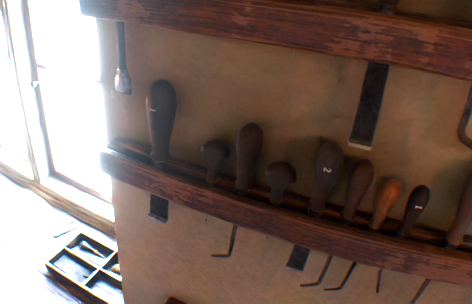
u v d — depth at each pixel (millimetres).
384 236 328
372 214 365
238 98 438
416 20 253
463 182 290
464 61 229
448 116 289
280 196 406
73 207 1350
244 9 342
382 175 352
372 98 307
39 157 1412
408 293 359
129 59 519
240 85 431
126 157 527
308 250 404
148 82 513
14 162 1572
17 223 1299
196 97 474
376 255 327
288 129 410
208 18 368
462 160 287
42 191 1441
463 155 285
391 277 372
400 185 341
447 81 282
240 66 422
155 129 477
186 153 516
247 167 418
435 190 314
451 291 316
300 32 316
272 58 395
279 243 469
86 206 1304
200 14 371
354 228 351
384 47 272
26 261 1128
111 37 525
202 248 565
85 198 1347
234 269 539
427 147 311
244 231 500
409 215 308
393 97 324
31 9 1218
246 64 417
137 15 418
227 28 359
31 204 1407
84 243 1169
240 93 434
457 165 292
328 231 359
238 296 556
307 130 396
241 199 426
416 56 256
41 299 976
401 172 337
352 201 348
